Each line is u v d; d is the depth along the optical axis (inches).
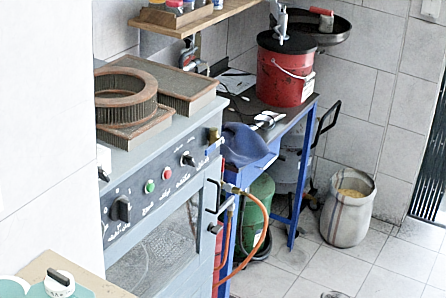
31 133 27.73
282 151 110.40
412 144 113.69
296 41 90.58
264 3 112.28
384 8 103.30
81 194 32.92
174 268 65.17
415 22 103.13
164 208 55.20
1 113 25.50
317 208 125.42
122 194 48.24
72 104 29.86
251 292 103.92
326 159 123.69
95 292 28.83
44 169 29.41
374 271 110.21
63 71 28.44
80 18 28.27
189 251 67.90
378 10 104.16
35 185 29.12
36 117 27.72
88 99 30.91
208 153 56.50
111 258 49.39
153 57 84.82
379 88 110.58
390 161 117.91
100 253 36.55
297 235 116.61
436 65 104.36
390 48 105.99
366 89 112.14
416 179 122.20
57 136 29.57
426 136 114.02
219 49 102.01
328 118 119.32
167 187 54.79
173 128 53.82
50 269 26.28
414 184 121.49
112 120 49.36
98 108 48.79
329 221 113.70
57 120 29.19
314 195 124.56
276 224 121.81
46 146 29.03
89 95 30.88
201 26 76.15
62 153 30.34
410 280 108.09
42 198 29.90
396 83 110.31
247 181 81.47
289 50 87.17
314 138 111.71
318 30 104.89
